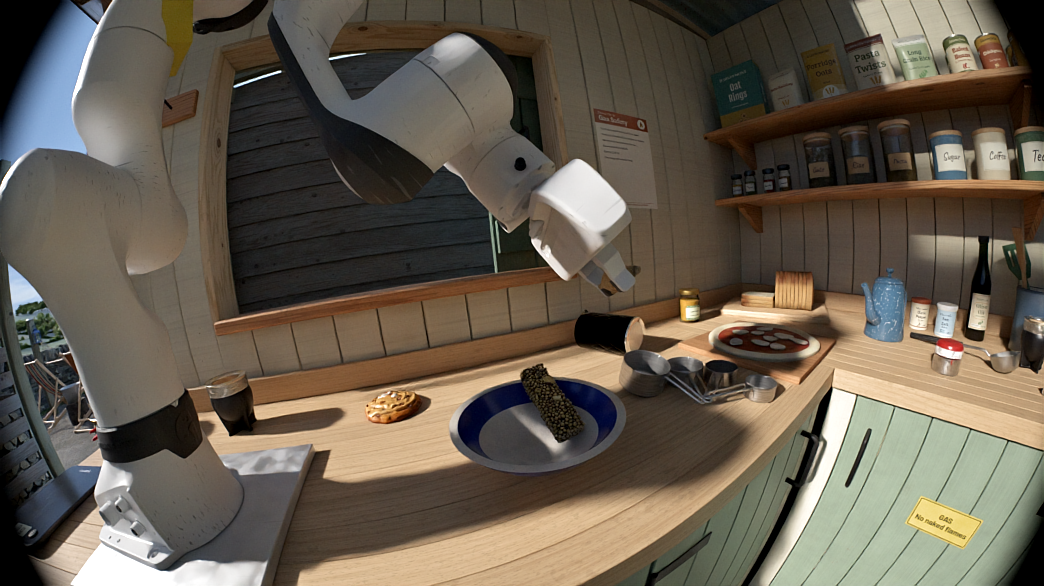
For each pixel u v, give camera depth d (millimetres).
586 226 211
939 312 326
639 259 841
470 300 666
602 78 720
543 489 281
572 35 665
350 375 566
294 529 204
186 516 132
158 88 114
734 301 933
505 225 359
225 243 484
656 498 243
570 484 284
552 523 234
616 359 622
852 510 317
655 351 637
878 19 268
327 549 190
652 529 207
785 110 595
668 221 873
